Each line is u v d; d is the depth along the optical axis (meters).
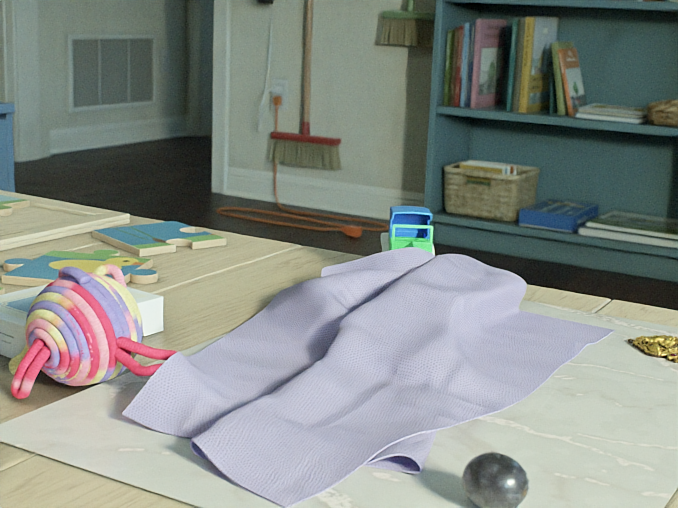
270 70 3.999
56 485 0.457
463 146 3.577
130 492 0.453
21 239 0.870
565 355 0.646
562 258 3.275
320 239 3.469
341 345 0.606
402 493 0.460
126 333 0.552
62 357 0.541
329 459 0.480
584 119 3.137
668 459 0.506
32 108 4.759
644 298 2.922
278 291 0.770
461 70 3.330
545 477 0.481
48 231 0.893
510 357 0.639
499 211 3.348
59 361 0.544
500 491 0.434
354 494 0.457
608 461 0.501
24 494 0.447
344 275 0.703
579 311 0.746
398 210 0.777
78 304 0.542
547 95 3.401
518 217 3.385
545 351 0.653
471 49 3.308
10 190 2.426
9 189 2.423
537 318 0.721
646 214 3.361
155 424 0.514
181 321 0.691
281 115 4.009
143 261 0.814
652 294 2.966
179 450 0.493
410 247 0.739
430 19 3.556
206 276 0.807
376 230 3.635
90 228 0.933
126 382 0.576
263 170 4.094
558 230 3.253
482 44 3.308
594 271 3.198
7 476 0.463
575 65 3.254
